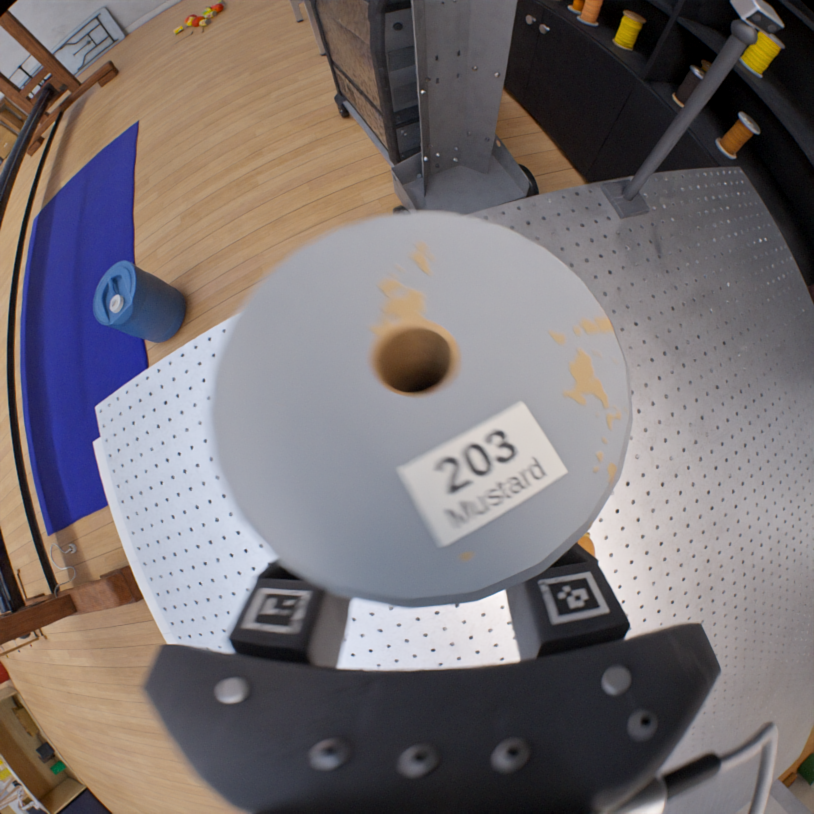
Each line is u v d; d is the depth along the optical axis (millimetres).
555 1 641
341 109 1222
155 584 412
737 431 370
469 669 54
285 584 85
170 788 1156
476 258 66
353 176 1288
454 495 51
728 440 371
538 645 64
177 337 1295
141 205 1378
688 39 381
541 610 70
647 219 398
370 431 55
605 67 669
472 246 67
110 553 1264
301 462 54
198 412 421
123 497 423
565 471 51
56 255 1425
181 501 415
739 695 328
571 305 61
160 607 409
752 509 360
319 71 1366
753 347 374
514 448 52
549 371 57
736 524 361
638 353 389
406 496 51
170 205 1357
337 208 1281
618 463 51
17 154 1052
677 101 575
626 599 369
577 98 892
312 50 1392
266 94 1376
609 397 54
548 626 65
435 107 803
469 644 380
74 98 1508
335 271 67
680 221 394
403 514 50
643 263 395
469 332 60
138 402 430
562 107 999
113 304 966
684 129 227
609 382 55
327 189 1292
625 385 55
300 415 57
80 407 1318
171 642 408
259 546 406
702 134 573
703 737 326
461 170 1128
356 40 661
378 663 386
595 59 676
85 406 1315
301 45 1406
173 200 1358
